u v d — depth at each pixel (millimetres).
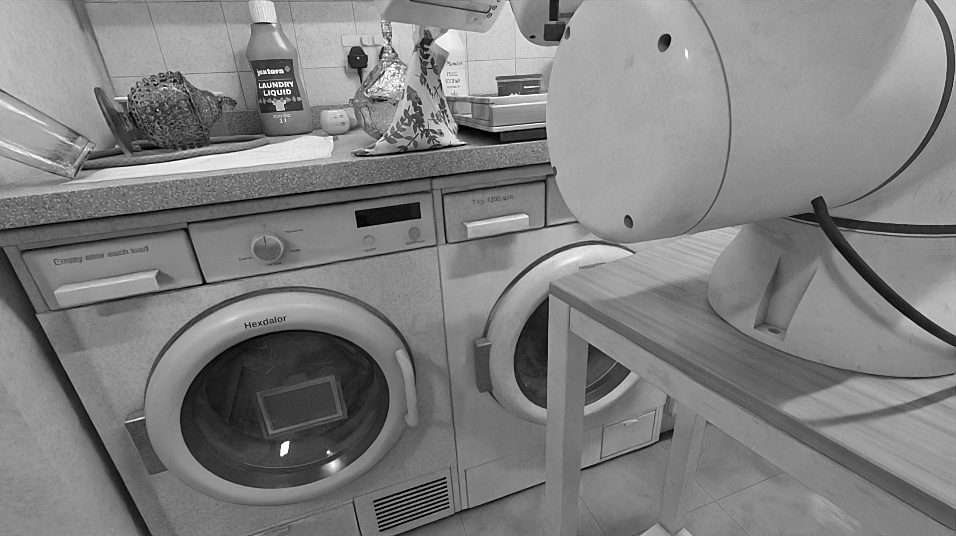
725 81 196
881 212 302
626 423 1142
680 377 371
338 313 720
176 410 688
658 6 205
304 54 1088
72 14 908
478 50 1222
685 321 409
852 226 314
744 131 205
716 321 406
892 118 232
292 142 816
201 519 825
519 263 852
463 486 1035
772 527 1000
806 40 197
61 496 644
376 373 808
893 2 195
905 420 284
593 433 1120
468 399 936
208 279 669
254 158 702
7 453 597
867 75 212
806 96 209
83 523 670
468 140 773
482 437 991
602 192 272
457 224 774
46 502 640
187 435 718
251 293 709
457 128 977
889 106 228
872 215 305
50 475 627
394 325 812
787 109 208
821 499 1057
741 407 327
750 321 374
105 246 608
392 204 722
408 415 793
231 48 1035
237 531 862
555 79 304
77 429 689
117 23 952
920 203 291
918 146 251
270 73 973
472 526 1042
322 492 838
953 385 311
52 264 596
